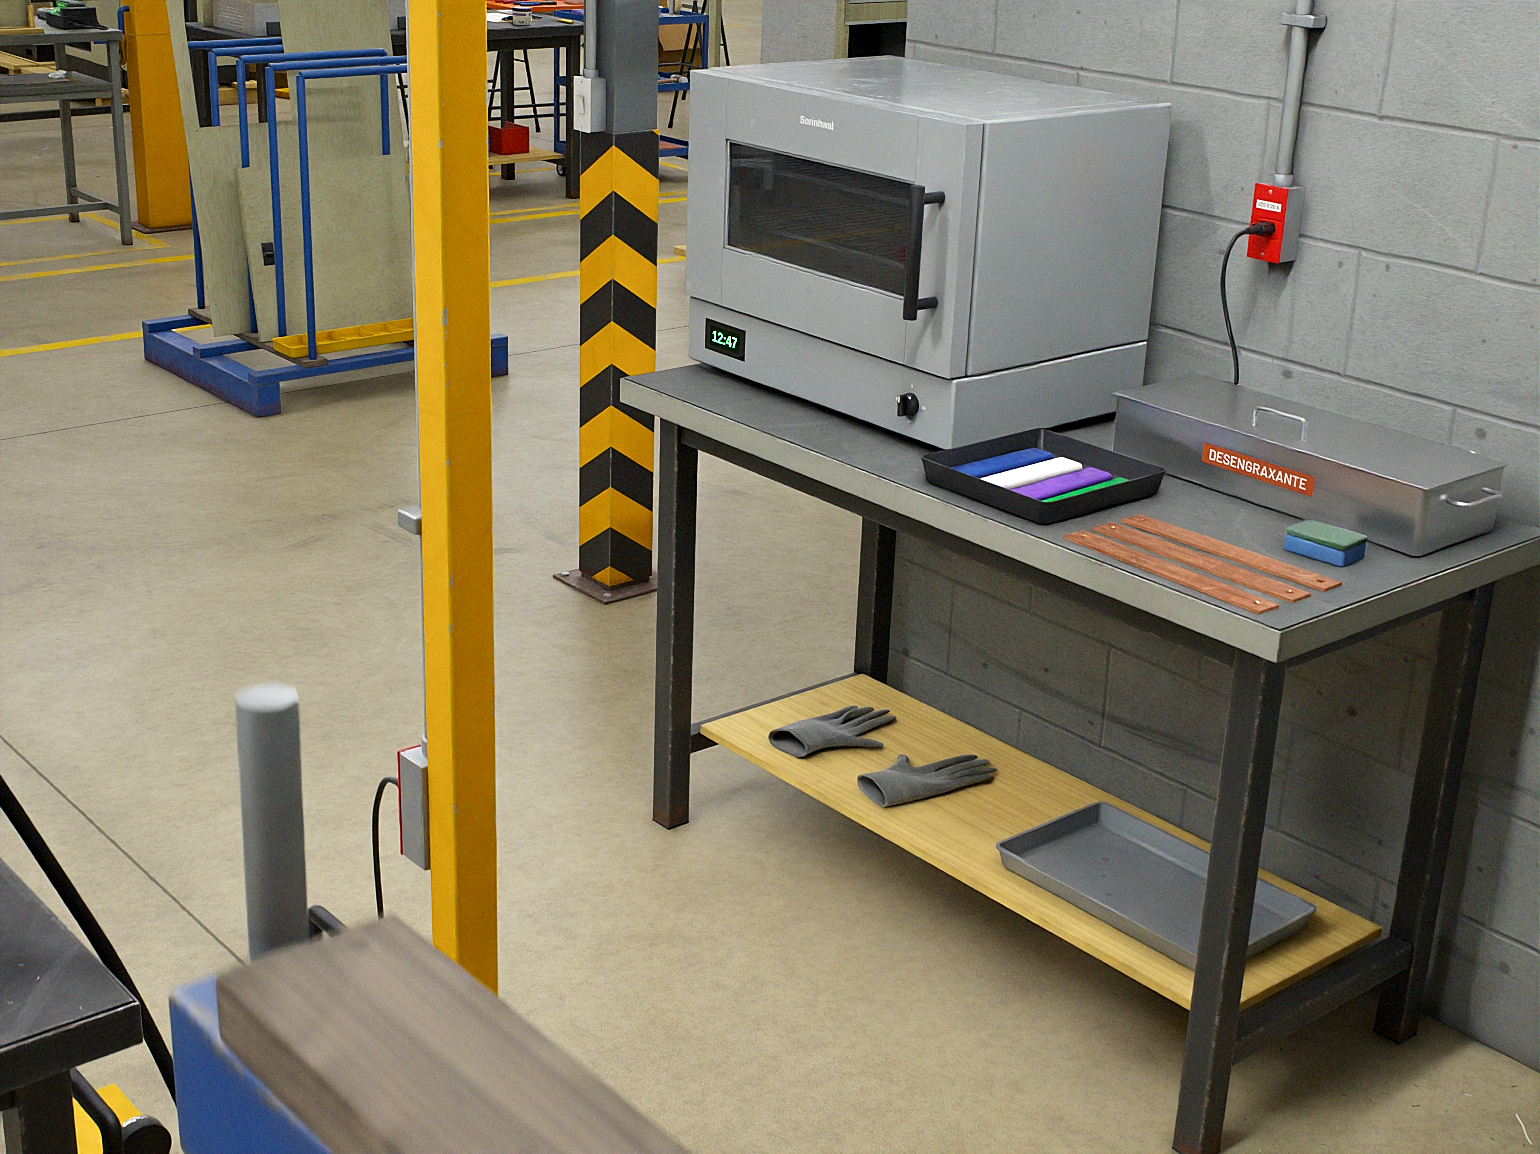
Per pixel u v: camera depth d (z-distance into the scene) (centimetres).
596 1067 310.3
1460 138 296.0
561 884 361.5
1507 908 316.3
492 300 765.7
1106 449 311.9
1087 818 344.8
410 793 203.0
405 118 1087.4
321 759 404.0
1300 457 294.0
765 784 400.7
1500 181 292.5
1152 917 318.3
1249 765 270.8
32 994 181.2
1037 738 388.7
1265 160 322.6
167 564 499.9
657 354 701.4
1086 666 375.0
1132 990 335.8
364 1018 47.6
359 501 548.3
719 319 353.1
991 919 355.5
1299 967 306.9
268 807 50.1
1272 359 329.3
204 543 514.4
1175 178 336.8
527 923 348.7
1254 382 332.9
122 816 379.1
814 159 325.1
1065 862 333.9
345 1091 45.0
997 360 316.6
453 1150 43.2
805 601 492.1
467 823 199.3
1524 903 313.7
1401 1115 306.2
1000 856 331.7
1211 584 269.1
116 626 462.7
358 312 659.3
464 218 178.8
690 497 360.7
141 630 461.1
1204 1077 288.7
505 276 803.6
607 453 479.9
